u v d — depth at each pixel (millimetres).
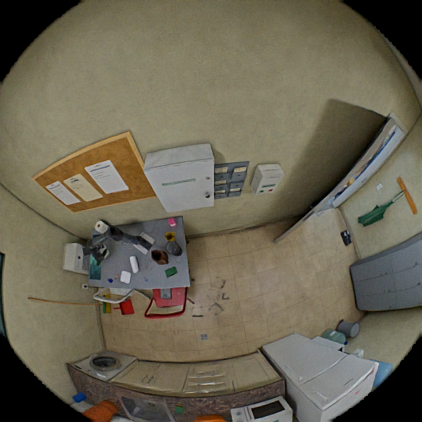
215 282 1795
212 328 1473
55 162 527
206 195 895
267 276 1810
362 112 510
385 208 1126
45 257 846
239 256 1968
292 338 1188
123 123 532
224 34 265
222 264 1917
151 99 473
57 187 682
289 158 946
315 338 1195
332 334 1054
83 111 392
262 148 840
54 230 1083
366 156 496
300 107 573
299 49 286
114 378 526
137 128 580
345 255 1842
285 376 572
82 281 1364
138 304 1595
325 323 1319
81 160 599
